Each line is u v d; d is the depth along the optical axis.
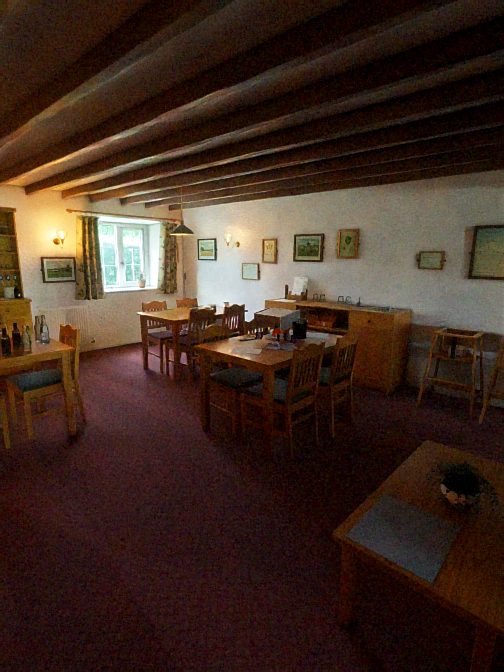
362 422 3.378
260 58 1.566
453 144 2.680
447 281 3.898
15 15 1.379
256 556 1.862
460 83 1.852
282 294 5.396
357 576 1.750
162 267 6.413
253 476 2.538
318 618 1.546
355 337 3.111
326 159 3.365
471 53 1.444
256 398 2.815
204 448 2.899
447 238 3.838
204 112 2.301
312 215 4.870
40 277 5.151
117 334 6.113
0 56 1.667
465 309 3.821
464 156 3.021
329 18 1.341
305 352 2.613
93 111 2.301
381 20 1.227
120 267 6.328
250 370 3.630
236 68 1.658
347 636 1.474
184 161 3.346
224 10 1.345
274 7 1.325
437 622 1.533
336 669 1.355
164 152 2.814
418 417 3.493
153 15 1.298
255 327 3.693
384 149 3.013
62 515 2.143
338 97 1.824
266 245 5.444
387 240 4.259
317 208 4.805
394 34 1.480
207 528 2.050
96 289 5.607
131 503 2.251
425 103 1.971
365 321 4.082
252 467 2.645
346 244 4.592
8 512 2.164
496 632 1.079
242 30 1.463
